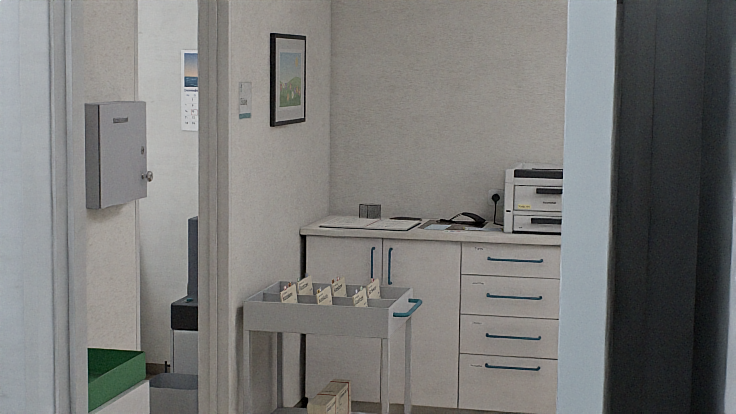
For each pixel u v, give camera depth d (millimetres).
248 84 5220
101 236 3891
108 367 2756
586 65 1071
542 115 6303
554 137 6301
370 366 6058
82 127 2315
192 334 5627
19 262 2251
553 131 6299
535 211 5913
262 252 5498
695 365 1887
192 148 6723
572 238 1088
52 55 2196
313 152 6254
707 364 1498
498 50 6317
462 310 5931
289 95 5742
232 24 5006
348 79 6499
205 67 5001
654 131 1987
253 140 5319
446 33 6365
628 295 2009
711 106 1656
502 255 5863
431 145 6440
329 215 6565
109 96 3911
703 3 1951
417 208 6490
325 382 6115
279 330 5144
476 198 6418
